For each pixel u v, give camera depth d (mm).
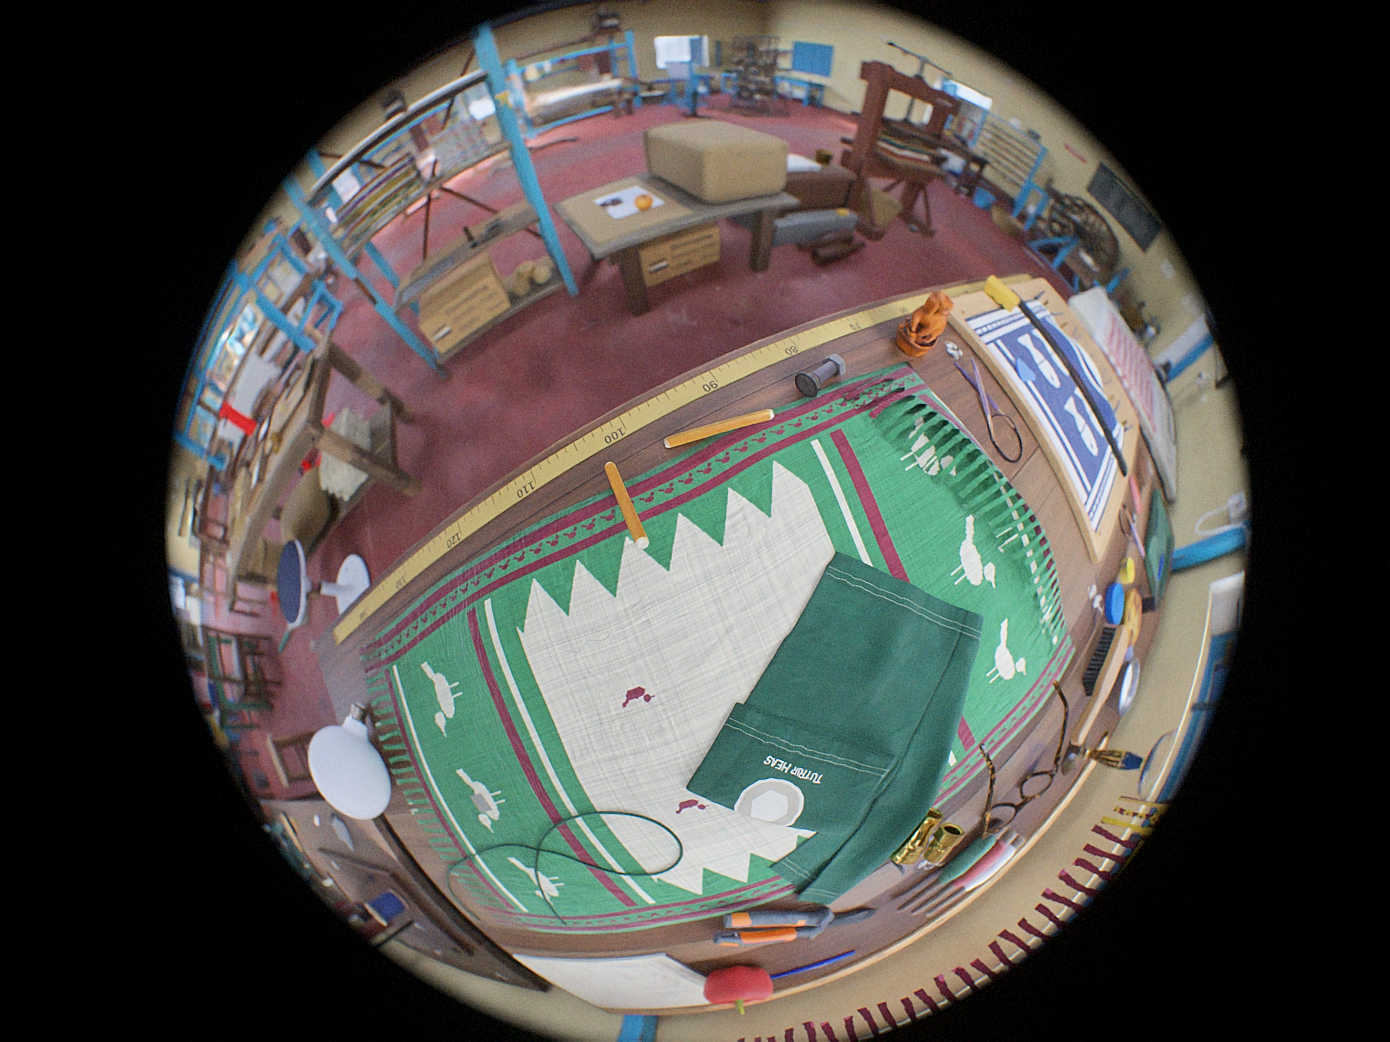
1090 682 220
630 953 164
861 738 244
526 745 243
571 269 1465
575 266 1470
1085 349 362
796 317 1335
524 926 165
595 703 259
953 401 329
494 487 309
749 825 229
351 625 268
